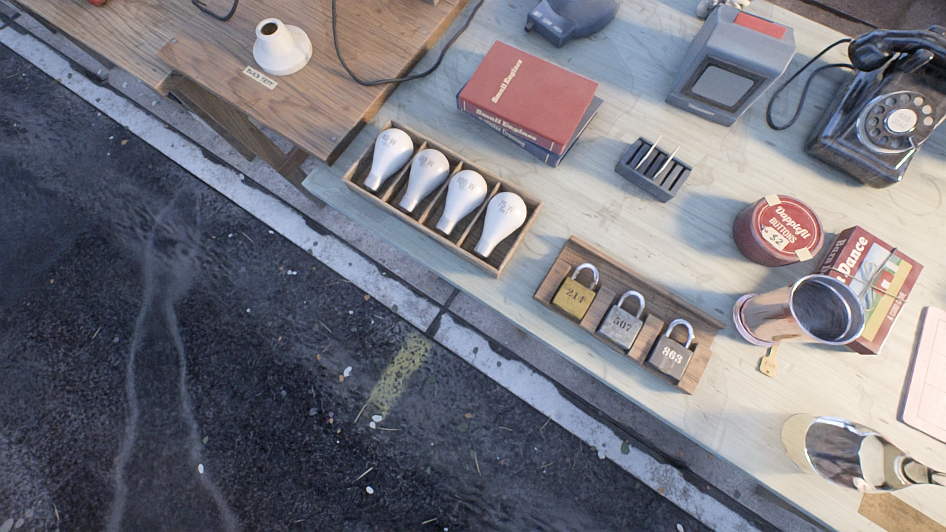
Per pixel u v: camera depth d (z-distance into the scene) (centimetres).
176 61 61.2
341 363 123.7
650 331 48.3
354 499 112.8
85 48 149.1
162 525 112.1
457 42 63.9
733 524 109.1
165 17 66.8
